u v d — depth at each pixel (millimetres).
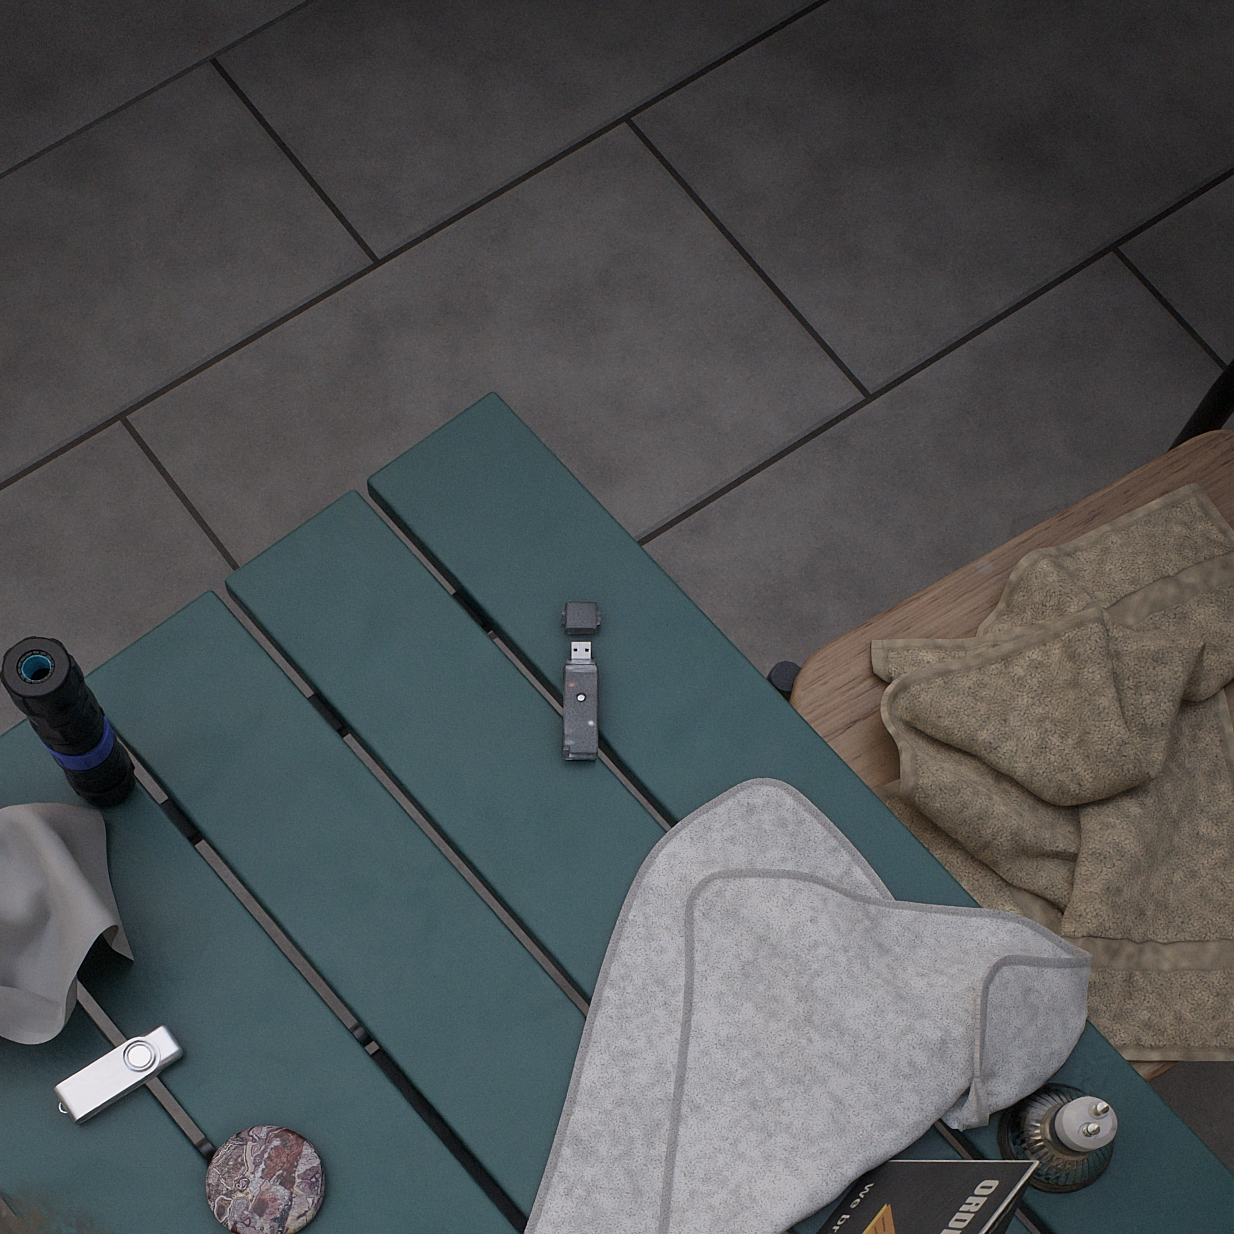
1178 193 1664
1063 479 1597
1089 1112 689
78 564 1584
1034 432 1608
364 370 1627
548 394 1620
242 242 1659
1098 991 1005
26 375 1628
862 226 1658
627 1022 743
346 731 800
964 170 1671
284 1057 743
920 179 1669
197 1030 746
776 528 1588
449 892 759
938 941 747
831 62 1700
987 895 1029
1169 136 1678
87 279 1651
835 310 1638
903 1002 719
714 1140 730
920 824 1039
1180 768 1040
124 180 1675
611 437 1609
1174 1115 735
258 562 796
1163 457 1098
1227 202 1661
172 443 1611
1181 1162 731
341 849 764
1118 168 1671
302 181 1674
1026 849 1015
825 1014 718
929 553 1581
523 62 1702
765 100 1691
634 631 787
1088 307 1637
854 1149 712
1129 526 1082
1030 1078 724
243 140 1684
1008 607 1059
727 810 765
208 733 777
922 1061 710
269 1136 729
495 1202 758
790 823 763
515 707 779
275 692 781
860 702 1062
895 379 1621
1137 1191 728
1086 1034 743
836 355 1627
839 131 1682
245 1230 720
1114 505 1090
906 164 1673
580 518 800
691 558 1581
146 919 758
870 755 1054
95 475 1604
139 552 1586
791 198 1666
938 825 1020
